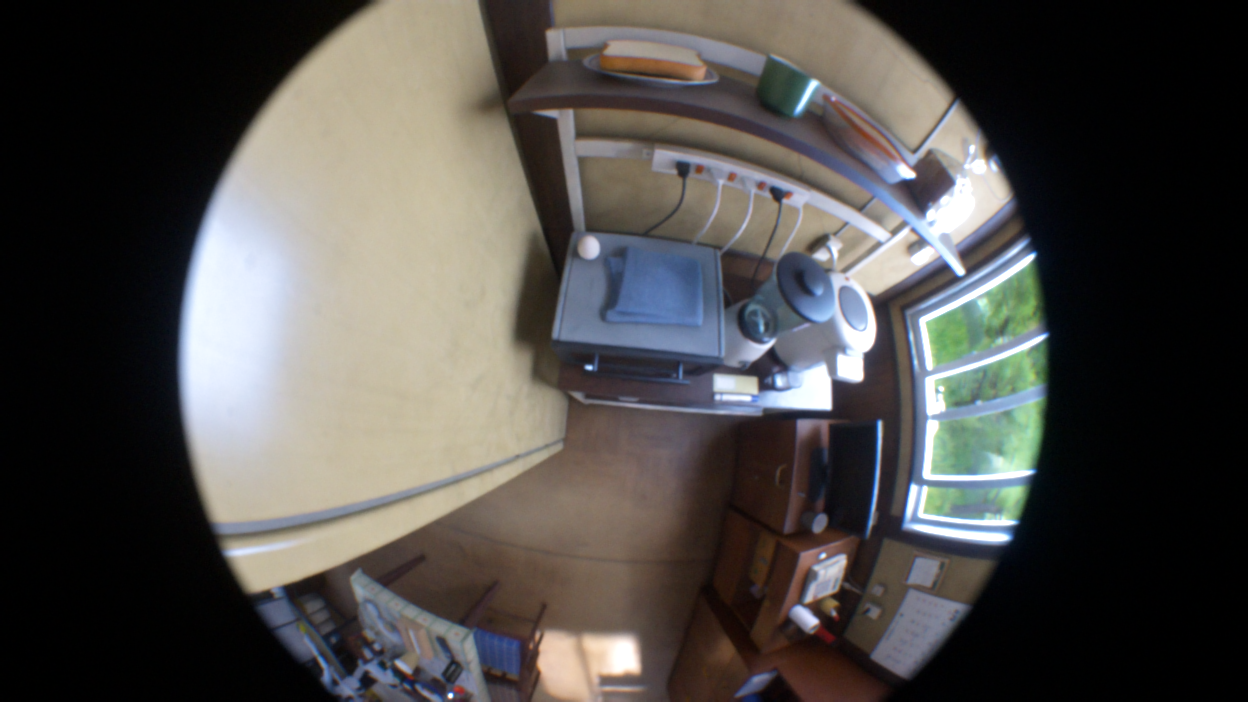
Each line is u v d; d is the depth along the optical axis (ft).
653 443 5.139
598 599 4.356
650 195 1.985
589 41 0.635
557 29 0.539
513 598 4.273
